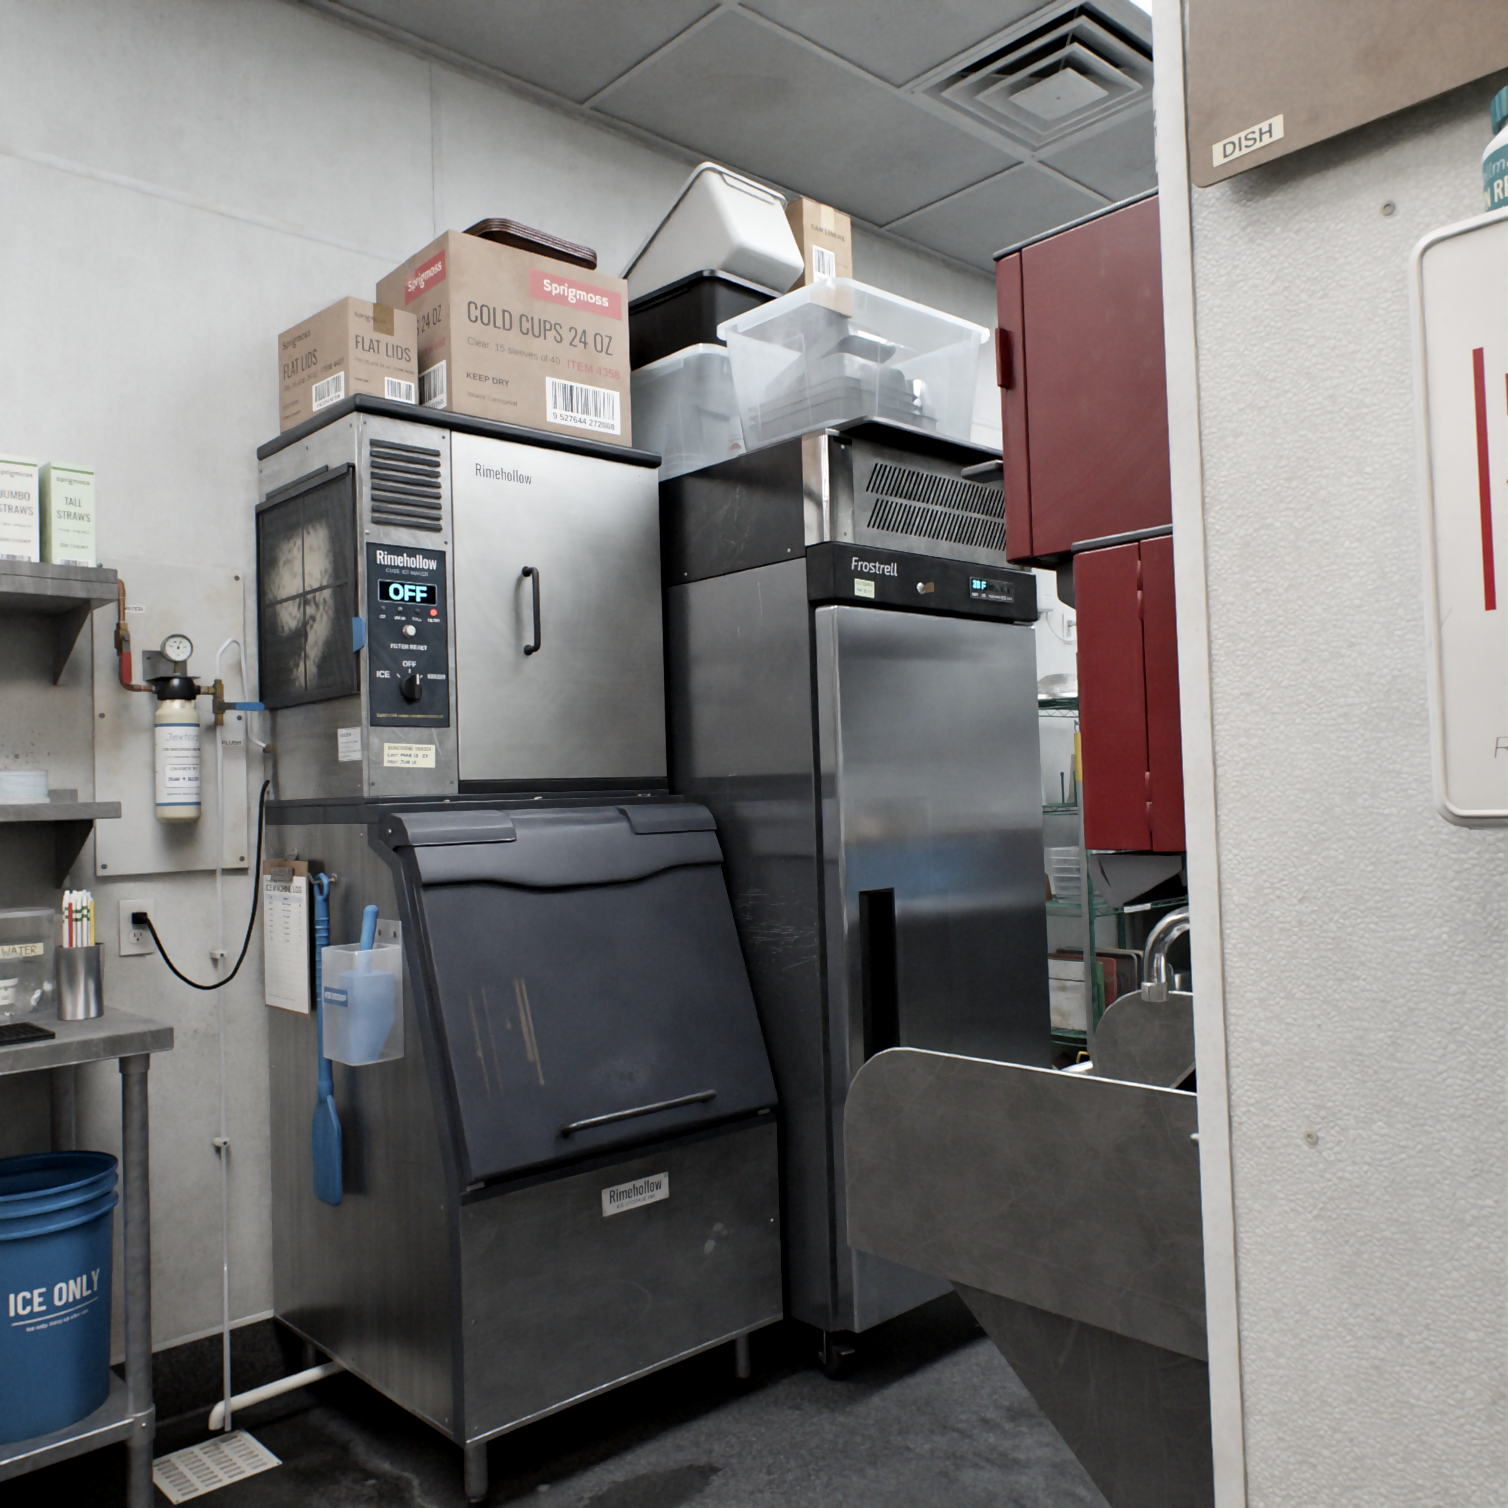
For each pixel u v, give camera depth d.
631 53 3.308
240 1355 2.802
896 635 2.836
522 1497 2.360
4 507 2.348
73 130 2.695
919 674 2.883
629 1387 2.787
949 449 3.018
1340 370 0.863
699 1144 2.622
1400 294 0.835
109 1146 2.652
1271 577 0.897
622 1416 2.657
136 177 2.776
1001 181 4.067
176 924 2.760
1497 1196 0.793
